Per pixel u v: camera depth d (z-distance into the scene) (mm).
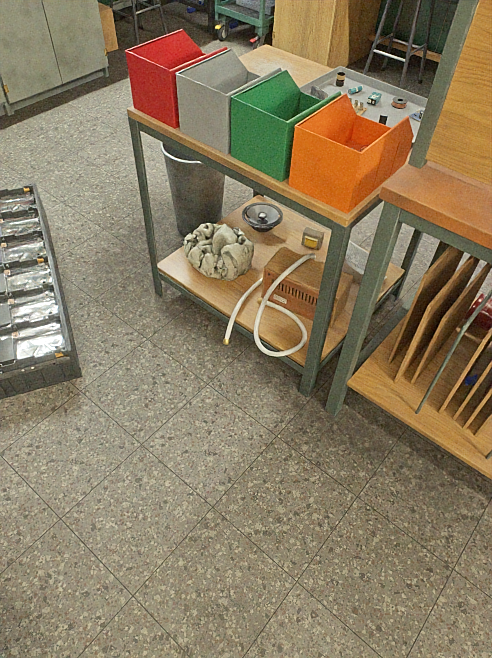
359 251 1891
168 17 3855
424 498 1489
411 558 1380
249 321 1716
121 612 1275
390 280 1867
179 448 1566
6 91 2734
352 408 1679
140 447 1565
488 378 1544
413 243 1819
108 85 3115
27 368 1595
